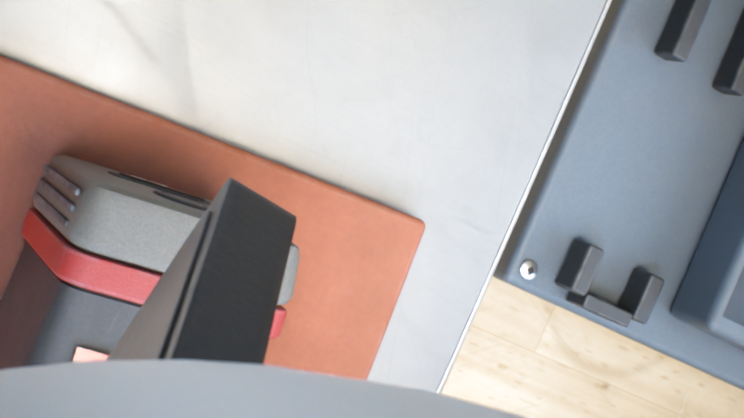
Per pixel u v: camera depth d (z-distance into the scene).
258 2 0.365
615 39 0.551
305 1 0.370
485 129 0.396
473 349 0.565
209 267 0.065
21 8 0.342
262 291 0.066
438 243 0.395
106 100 0.345
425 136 0.389
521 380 0.576
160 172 0.353
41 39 0.345
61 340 0.290
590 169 0.555
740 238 0.556
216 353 0.060
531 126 0.401
